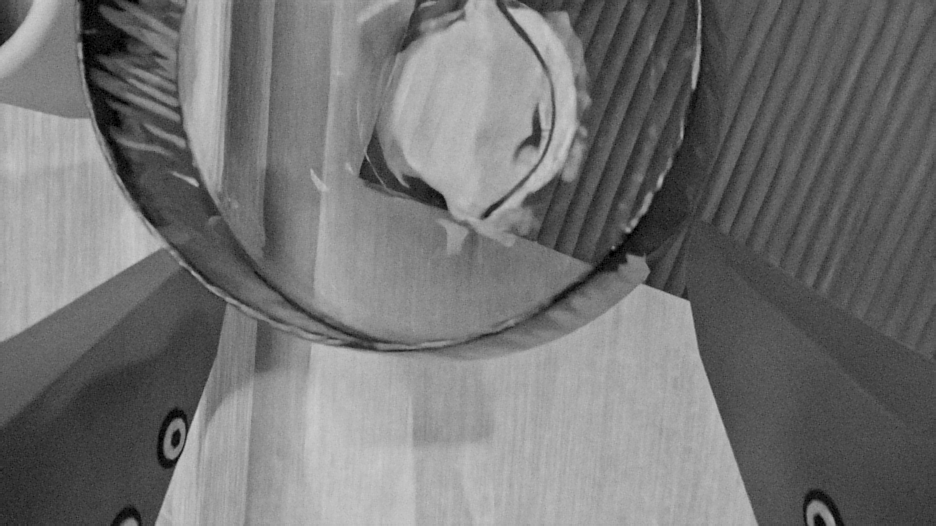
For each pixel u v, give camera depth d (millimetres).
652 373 182
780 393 99
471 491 190
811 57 167
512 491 189
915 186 169
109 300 97
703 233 121
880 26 165
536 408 185
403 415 188
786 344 97
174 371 107
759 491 107
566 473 187
